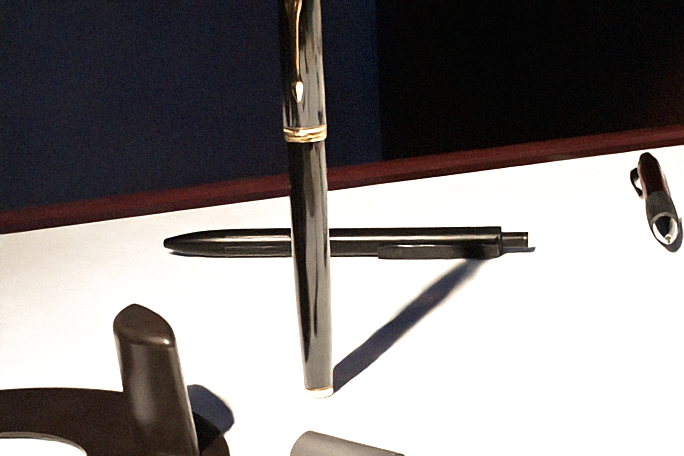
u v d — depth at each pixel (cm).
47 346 57.0
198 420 49.1
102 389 52.0
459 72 203.3
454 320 57.8
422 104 202.5
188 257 67.0
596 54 182.4
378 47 204.8
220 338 57.1
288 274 64.1
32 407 50.6
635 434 47.1
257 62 206.7
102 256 67.7
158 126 204.1
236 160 208.6
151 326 46.3
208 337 57.2
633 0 173.1
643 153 77.0
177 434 46.3
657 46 169.7
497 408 49.6
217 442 47.4
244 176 209.4
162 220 72.8
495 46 203.0
